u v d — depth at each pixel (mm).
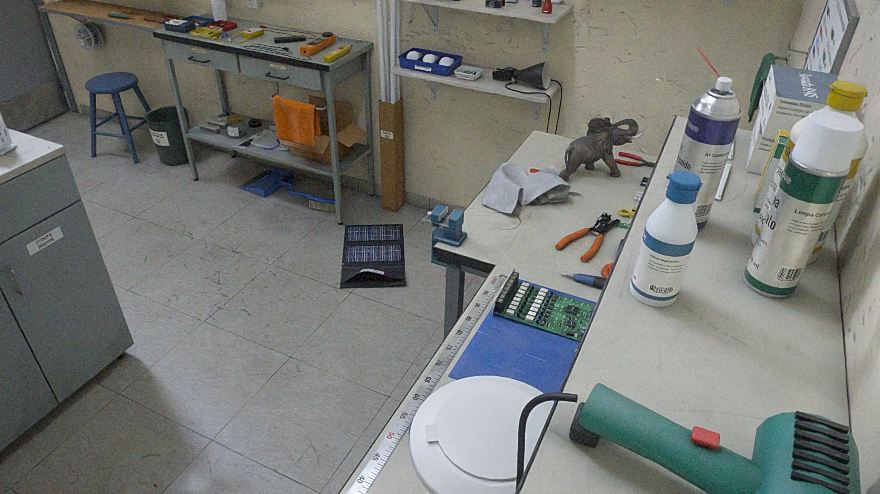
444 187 3263
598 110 2677
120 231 3143
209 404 2259
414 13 2816
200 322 2612
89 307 2167
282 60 2803
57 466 2026
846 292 687
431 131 3114
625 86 2572
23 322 1947
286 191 3501
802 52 1634
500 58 2749
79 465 2033
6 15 3748
